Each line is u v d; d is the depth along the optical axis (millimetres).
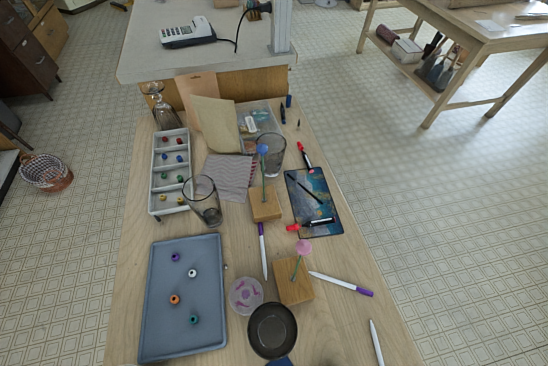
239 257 600
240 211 675
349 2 3497
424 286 1250
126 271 580
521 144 1843
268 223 654
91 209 1515
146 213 672
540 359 1072
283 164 775
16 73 1896
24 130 1937
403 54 2059
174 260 581
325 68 2473
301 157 792
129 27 998
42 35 2351
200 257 595
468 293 1230
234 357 483
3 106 1828
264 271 571
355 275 575
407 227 1443
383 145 1837
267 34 961
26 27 1956
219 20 1038
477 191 1593
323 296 548
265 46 903
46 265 1313
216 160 771
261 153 478
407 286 1250
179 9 1108
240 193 700
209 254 599
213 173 743
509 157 1766
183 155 792
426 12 1730
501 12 1529
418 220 1470
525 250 1360
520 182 1635
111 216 1487
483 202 1543
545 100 2161
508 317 1167
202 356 484
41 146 1833
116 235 1414
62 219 1475
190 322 497
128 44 913
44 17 2429
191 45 908
